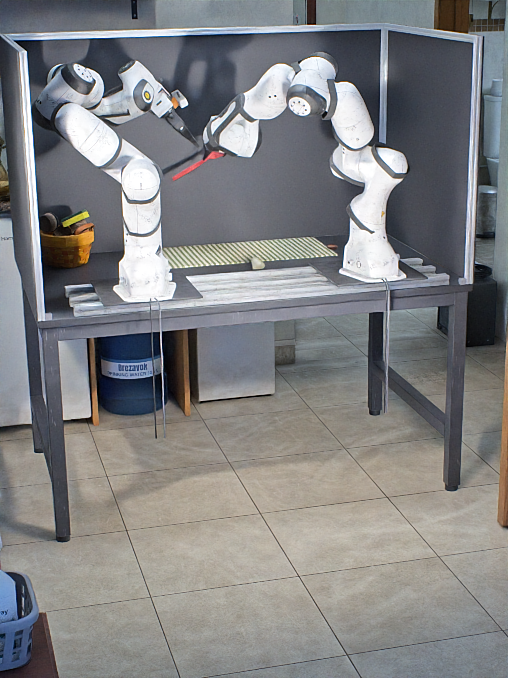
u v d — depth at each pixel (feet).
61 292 12.483
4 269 14.373
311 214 14.676
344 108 11.704
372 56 14.305
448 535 12.301
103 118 12.920
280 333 17.381
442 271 13.090
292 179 14.487
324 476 13.724
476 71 11.924
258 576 11.546
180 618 10.836
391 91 14.274
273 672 10.004
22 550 12.115
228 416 15.539
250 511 12.890
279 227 14.618
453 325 12.717
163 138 13.943
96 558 11.933
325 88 11.673
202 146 14.088
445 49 12.703
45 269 13.406
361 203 12.340
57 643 10.469
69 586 11.412
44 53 13.331
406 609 10.931
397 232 14.502
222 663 10.141
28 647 7.206
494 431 14.935
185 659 10.206
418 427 15.094
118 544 12.210
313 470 13.886
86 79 11.559
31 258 11.338
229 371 15.934
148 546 12.160
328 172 14.578
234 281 12.418
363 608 10.958
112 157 11.581
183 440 14.794
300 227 14.688
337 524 12.570
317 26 13.965
